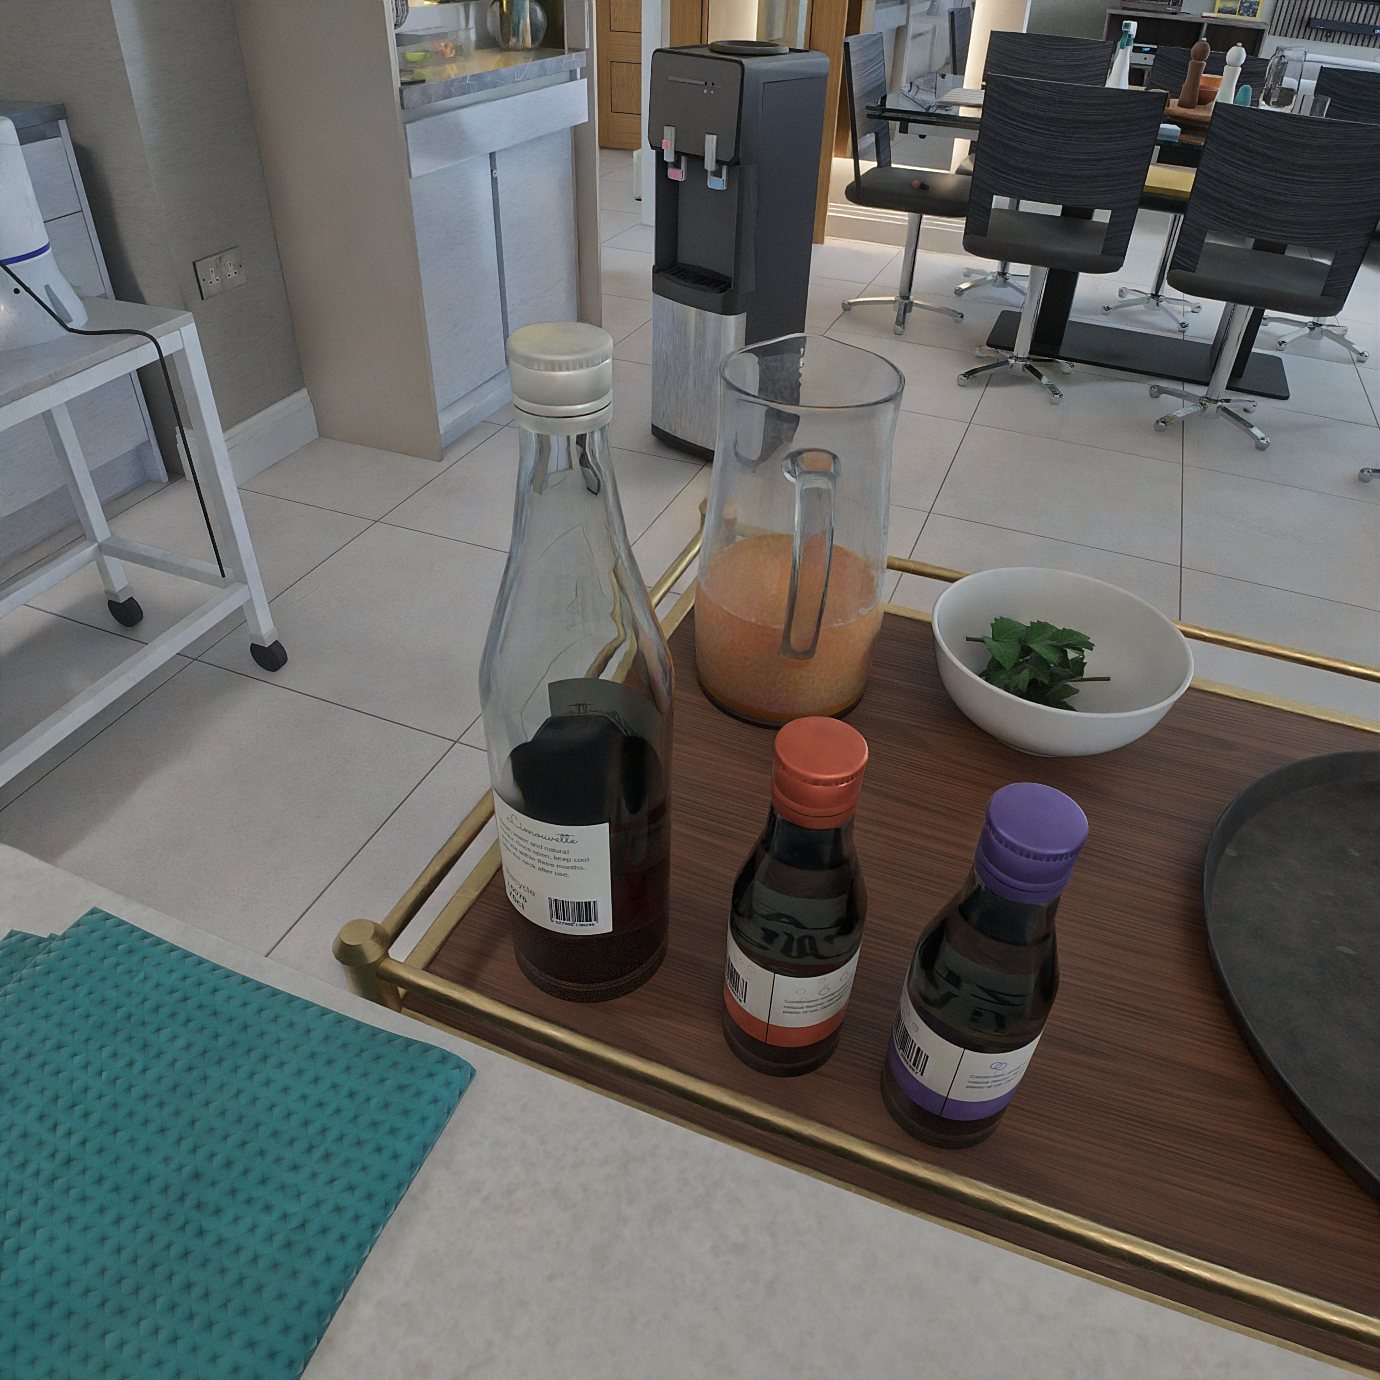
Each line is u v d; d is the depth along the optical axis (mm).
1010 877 327
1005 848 322
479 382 2856
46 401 1336
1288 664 2049
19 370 1333
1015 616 661
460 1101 292
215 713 1834
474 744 1789
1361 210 2382
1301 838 552
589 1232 263
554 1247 260
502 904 507
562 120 2786
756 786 580
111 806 1641
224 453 1665
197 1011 298
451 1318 245
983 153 2703
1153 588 2264
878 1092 432
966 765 598
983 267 4259
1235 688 662
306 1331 234
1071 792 582
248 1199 257
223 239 2293
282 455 2645
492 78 2435
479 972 475
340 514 2423
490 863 526
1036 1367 239
